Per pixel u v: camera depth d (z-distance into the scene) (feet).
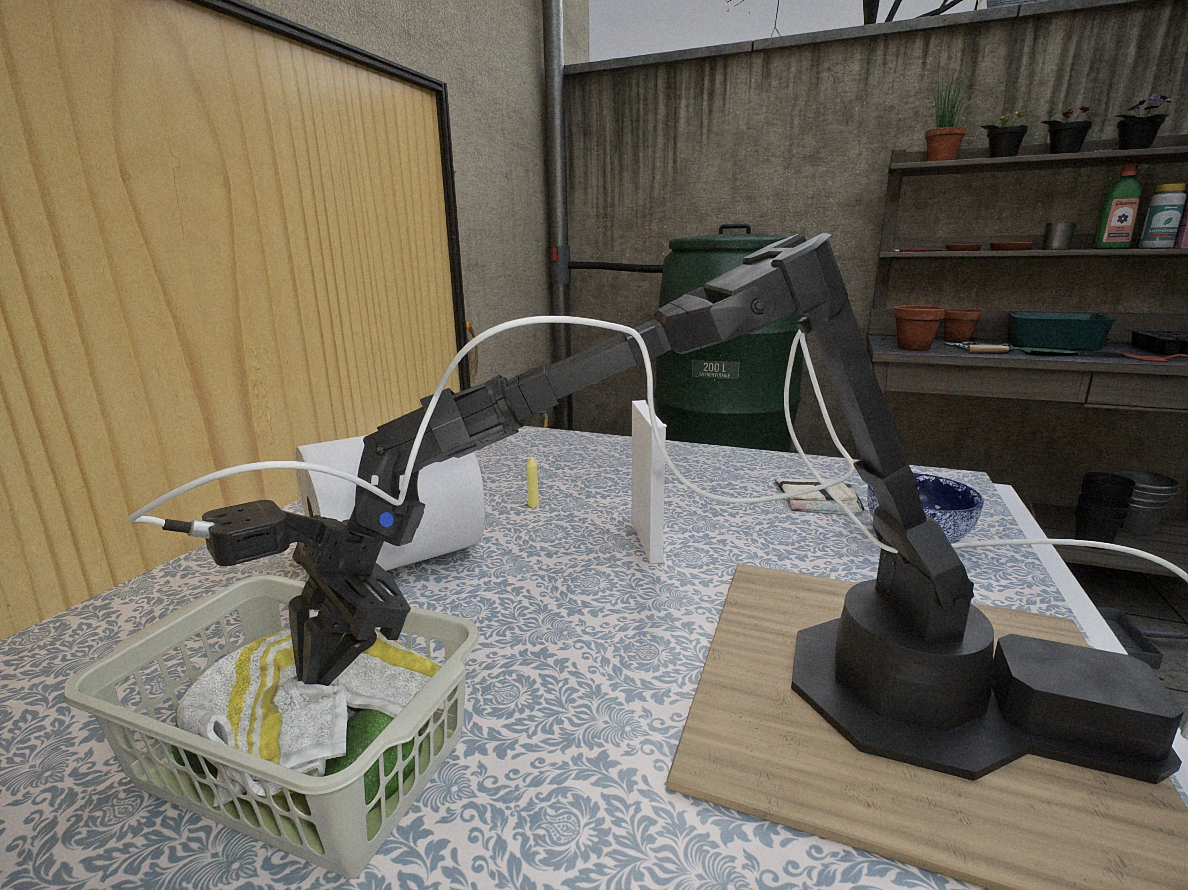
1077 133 6.187
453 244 4.641
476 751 1.752
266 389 3.278
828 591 2.458
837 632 2.151
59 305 2.366
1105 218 6.363
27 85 2.209
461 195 6.790
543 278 8.900
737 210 8.130
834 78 7.307
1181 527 7.102
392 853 1.460
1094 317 6.720
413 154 4.190
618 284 9.025
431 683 1.504
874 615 1.838
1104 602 6.873
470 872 1.413
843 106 7.356
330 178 3.541
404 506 1.504
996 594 2.484
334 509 2.356
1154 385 5.747
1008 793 1.547
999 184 7.021
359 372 3.914
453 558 2.849
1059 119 6.663
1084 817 1.480
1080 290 7.031
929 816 1.489
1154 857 1.381
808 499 3.354
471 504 2.645
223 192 2.943
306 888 1.383
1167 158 6.275
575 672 2.071
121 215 2.538
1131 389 5.821
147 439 2.725
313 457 2.446
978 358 6.155
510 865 1.427
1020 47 6.609
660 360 7.509
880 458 1.616
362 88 3.701
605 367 1.510
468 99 6.737
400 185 4.100
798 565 2.734
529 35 7.844
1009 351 6.416
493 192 7.404
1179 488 6.746
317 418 3.627
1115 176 6.630
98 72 2.411
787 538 2.986
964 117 6.961
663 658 2.134
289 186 3.287
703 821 1.528
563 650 2.185
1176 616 6.596
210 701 1.509
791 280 1.372
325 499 2.350
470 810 1.569
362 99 3.710
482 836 1.499
